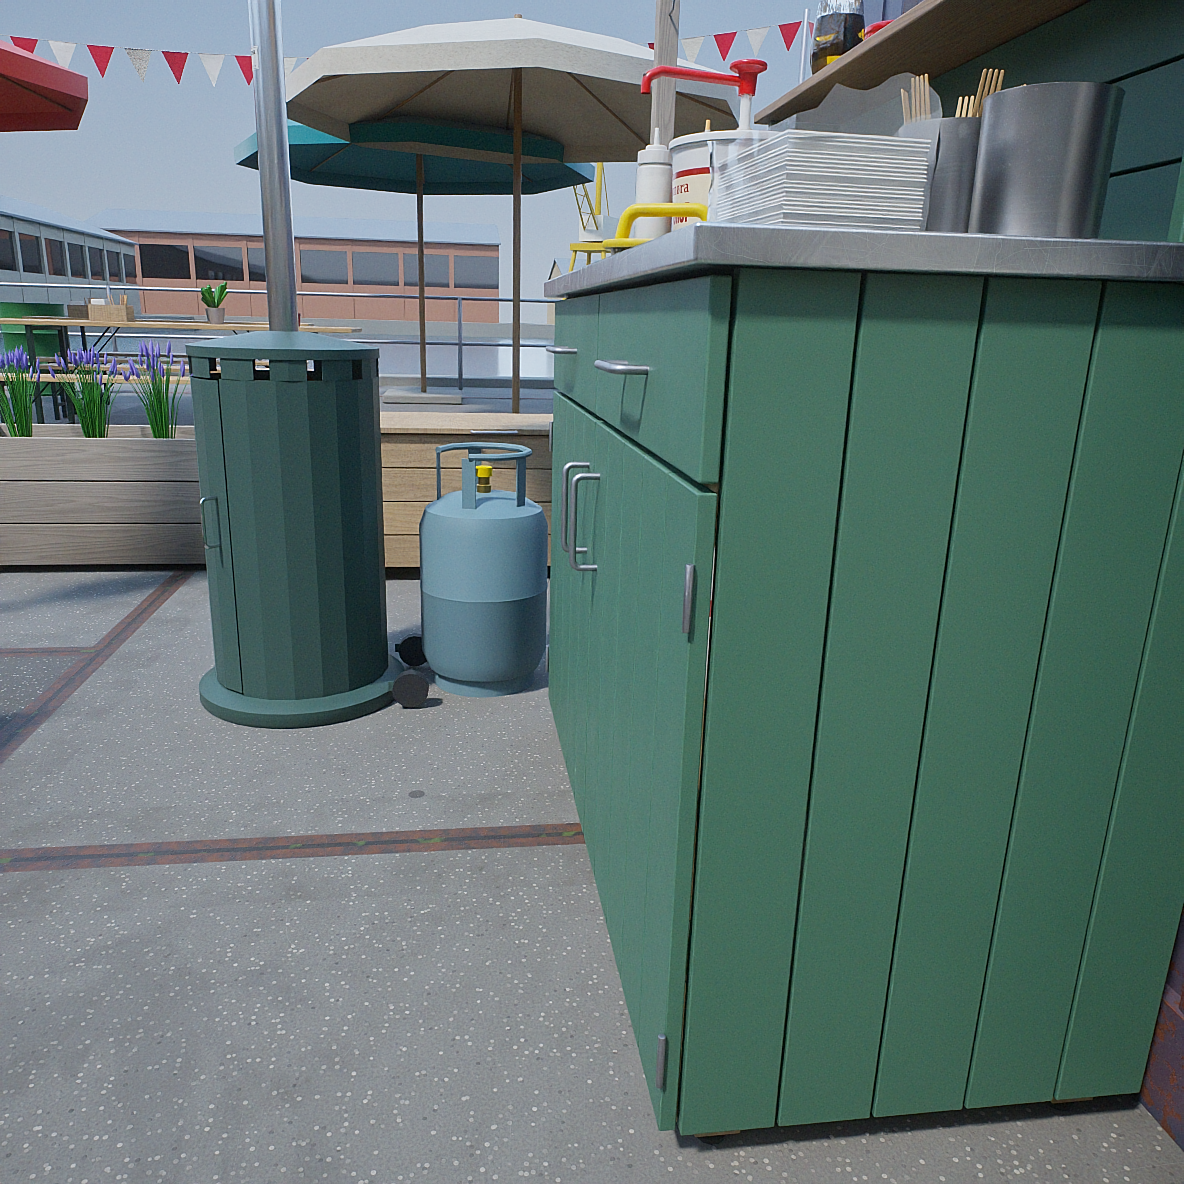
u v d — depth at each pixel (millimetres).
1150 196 994
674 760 868
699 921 888
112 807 1658
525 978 1256
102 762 1821
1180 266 753
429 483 3037
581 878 1485
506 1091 1071
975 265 731
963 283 753
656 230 1698
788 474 778
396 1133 1012
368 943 1317
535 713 2104
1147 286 775
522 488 2118
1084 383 791
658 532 924
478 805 1699
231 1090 1062
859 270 731
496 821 1647
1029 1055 991
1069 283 765
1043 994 971
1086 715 883
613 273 1046
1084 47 1094
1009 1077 996
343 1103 1049
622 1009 1204
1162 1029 1044
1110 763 902
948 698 858
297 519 1910
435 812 1671
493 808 1690
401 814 1661
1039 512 818
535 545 2124
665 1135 1019
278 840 1568
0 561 3067
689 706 829
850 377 763
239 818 1633
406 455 3002
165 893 1417
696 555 791
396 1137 1007
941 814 892
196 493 3092
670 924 893
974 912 929
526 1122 1030
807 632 820
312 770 1812
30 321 5583
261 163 1871
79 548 3090
